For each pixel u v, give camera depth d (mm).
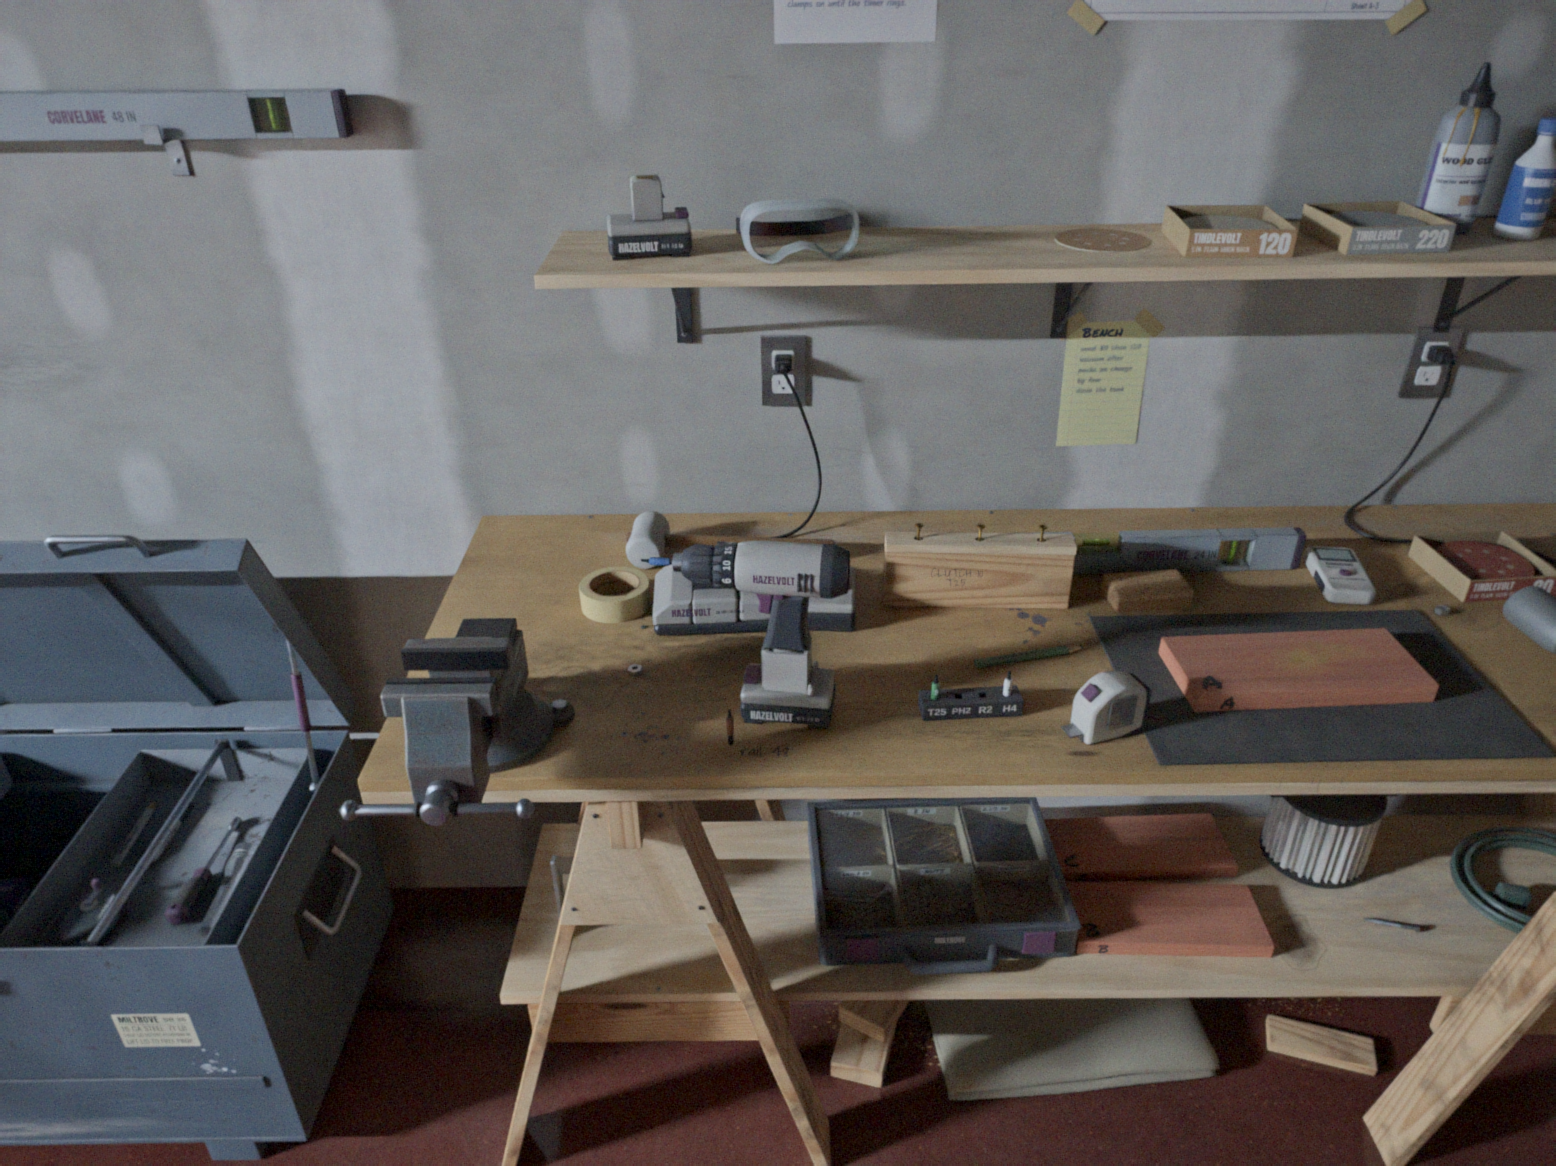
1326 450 1852
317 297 1721
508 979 1763
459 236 1675
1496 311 1736
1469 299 1726
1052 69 1561
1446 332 1745
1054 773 1320
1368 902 1877
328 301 1724
